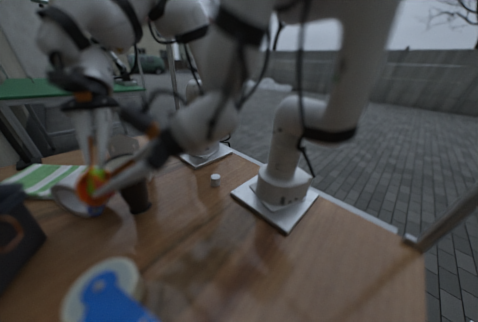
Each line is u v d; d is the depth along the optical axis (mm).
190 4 371
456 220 325
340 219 455
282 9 239
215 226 417
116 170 330
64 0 296
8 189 311
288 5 232
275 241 389
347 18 194
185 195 507
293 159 405
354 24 191
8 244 290
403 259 366
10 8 3314
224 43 211
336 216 463
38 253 341
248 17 204
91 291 243
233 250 366
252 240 388
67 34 301
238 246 374
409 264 357
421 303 298
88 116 343
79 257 338
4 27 3352
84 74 331
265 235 401
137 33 398
